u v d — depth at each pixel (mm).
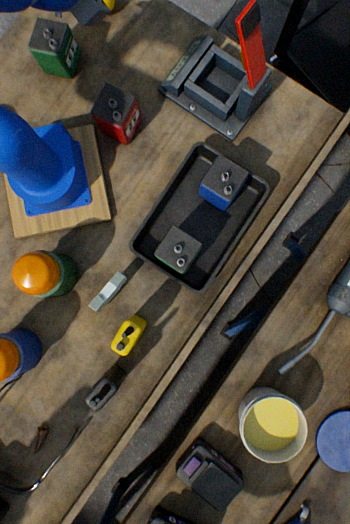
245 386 844
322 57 1513
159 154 819
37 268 664
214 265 791
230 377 846
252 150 816
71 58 791
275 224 755
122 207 813
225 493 771
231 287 749
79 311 801
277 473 831
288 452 752
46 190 720
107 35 839
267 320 853
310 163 788
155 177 816
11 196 802
